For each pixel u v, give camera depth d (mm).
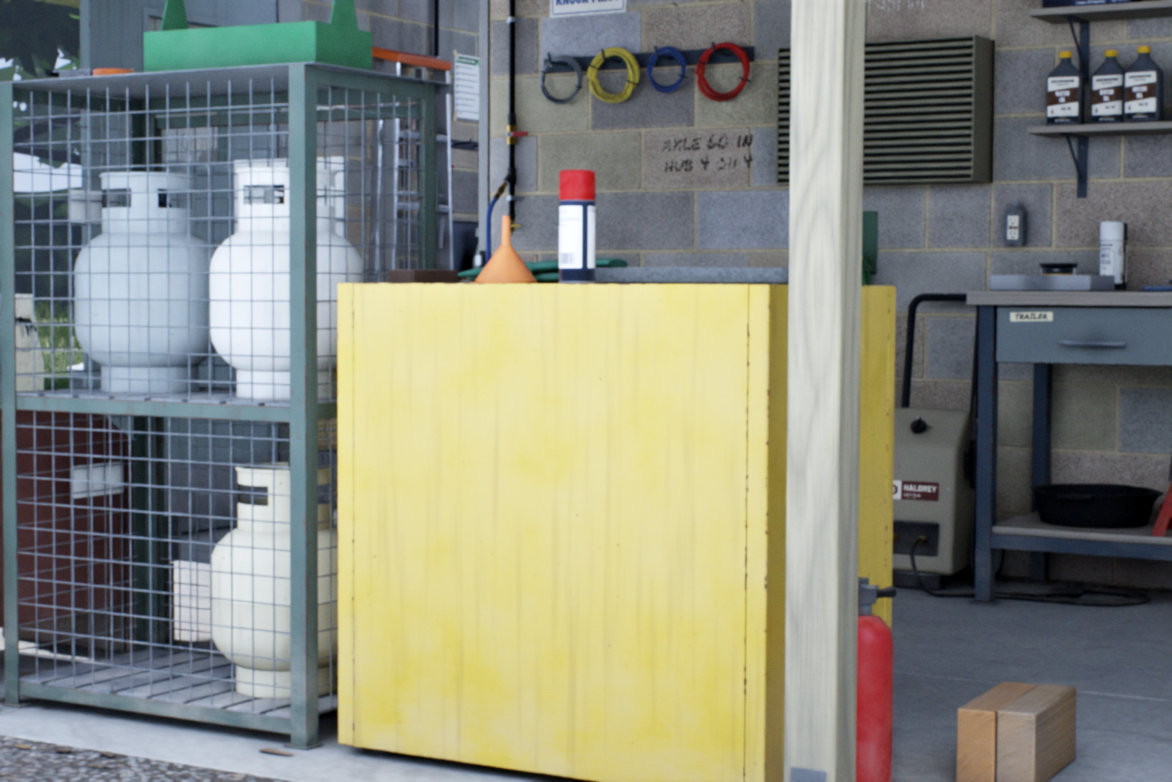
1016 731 3626
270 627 4060
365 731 3855
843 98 3163
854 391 3234
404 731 3809
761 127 6691
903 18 6424
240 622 4076
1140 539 5572
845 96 3168
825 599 3208
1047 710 3682
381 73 4035
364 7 8542
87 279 4248
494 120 7206
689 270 3648
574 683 3617
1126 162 6090
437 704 3769
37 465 4504
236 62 4046
